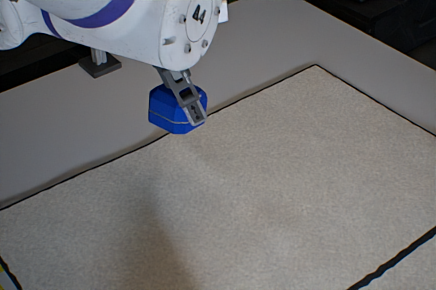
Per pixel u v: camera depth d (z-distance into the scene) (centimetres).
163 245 94.1
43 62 236.3
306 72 126.4
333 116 116.0
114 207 99.8
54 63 239.4
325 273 89.5
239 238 94.9
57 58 239.2
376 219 97.3
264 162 107.2
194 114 83.3
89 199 101.2
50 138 112.9
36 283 89.3
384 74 126.3
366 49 132.9
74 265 91.6
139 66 129.2
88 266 91.4
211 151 109.1
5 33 61.3
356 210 98.9
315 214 98.2
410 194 101.2
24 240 95.1
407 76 125.7
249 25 140.5
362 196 101.0
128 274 90.3
